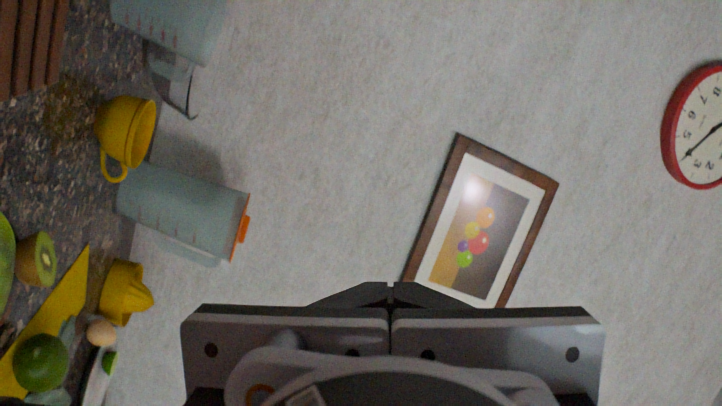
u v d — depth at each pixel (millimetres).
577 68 956
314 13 864
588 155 1020
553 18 918
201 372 89
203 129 902
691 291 1184
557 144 1002
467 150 958
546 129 989
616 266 1121
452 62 923
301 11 860
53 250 461
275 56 879
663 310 1189
